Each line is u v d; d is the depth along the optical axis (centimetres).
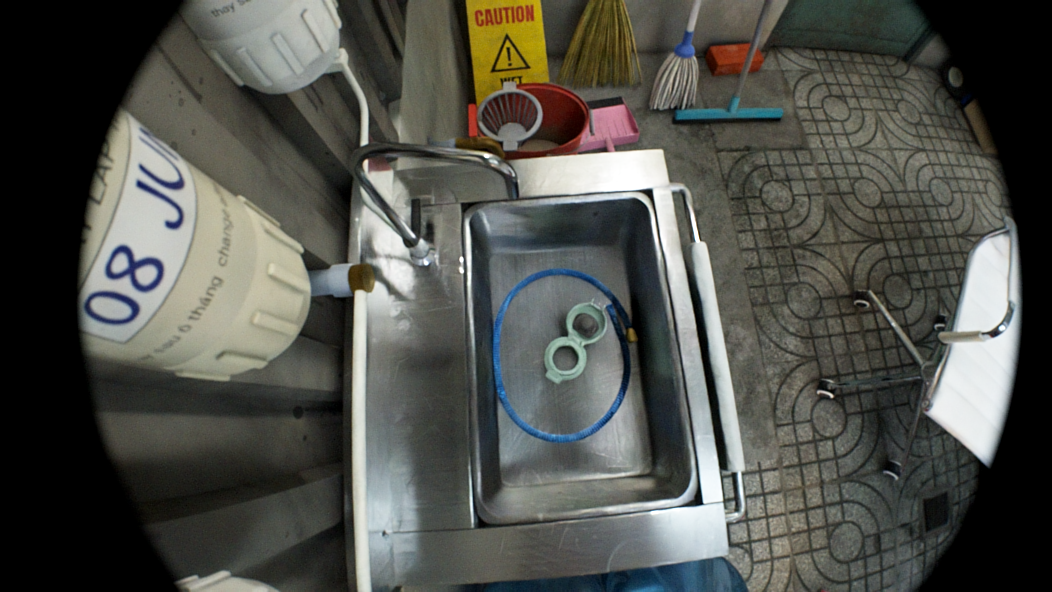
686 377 48.5
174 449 21.6
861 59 165.4
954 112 160.1
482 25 116.3
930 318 134.3
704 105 156.2
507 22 116.5
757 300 135.8
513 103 127.8
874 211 145.1
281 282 13.9
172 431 21.7
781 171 148.8
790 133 153.5
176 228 9.2
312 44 17.8
